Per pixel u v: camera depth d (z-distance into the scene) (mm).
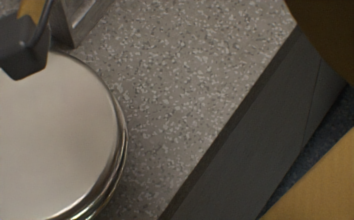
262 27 787
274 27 786
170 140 751
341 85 1549
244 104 776
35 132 681
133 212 729
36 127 682
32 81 696
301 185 623
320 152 1710
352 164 624
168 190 735
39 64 398
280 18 789
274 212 616
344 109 1741
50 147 676
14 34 397
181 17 793
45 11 384
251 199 1364
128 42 786
